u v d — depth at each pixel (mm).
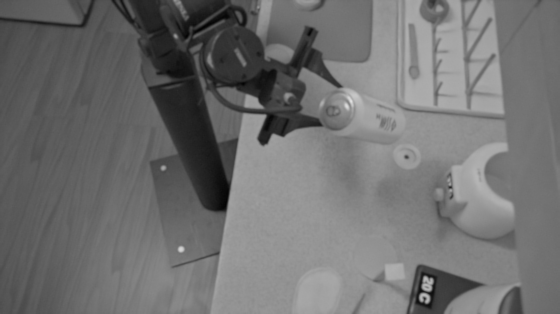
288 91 545
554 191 290
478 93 953
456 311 707
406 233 840
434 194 830
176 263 1709
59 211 1801
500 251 827
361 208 859
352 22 1024
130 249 1742
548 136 304
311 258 822
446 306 769
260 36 1016
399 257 823
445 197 811
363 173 887
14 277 1699
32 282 1692
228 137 1931
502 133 922
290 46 999
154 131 1941
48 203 1814
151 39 874
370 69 982
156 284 1690
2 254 1733
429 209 858
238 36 531
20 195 1827
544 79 317
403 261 820
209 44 541
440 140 915
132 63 2078
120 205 1811
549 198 295
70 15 2055
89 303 1663
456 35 1012
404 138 917
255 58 541
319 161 897
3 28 2155
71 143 1918
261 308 787
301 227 844
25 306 1658
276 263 818
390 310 786
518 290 601
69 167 1875
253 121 932
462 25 1012
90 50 2106
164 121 1179
